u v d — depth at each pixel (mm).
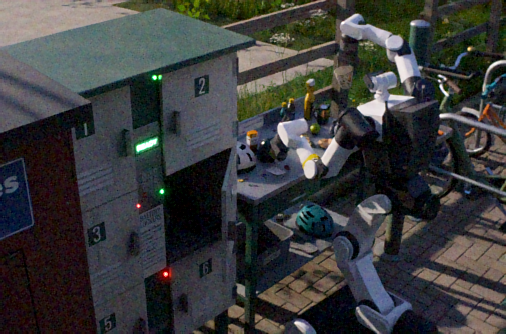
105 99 2128
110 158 2229
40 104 1293
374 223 2845
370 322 2958
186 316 2831
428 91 2664
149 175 2403
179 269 2688
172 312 2764
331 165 2599
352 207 4432
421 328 2802
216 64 2437
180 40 2418
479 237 4048
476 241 4009
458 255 3881
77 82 2048
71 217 1453
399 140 2512
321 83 6286
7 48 2320
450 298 3516
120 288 2480
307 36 7945
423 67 3309
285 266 3368
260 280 3268
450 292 3566
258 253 3443
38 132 1245
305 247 3502
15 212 1341
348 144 2520
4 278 1372
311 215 3643
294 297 3586
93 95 2018
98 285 2386
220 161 2773
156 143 2378
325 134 3428
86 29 2516
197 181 2940
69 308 1541
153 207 2491
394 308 2935
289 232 3403
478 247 3946
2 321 1406
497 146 5250
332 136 3403
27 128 1225
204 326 3392
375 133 2450
